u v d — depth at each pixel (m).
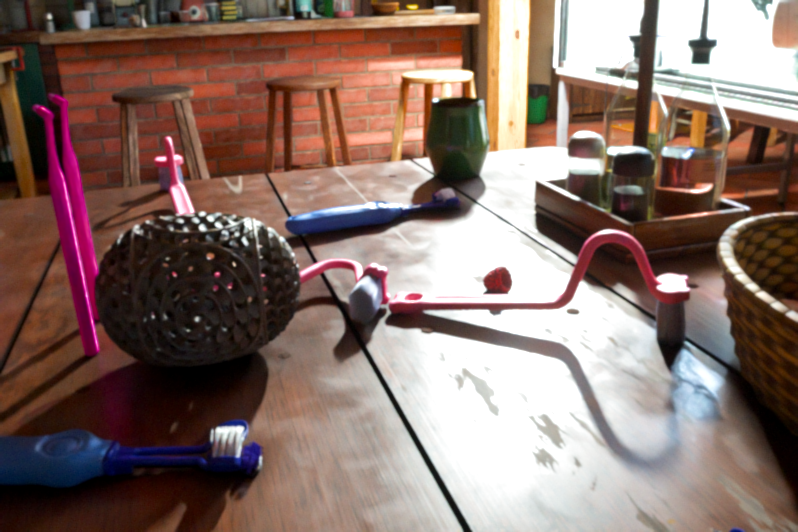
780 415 0.363
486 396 0.407
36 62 4.202
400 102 3.095
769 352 0.350
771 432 0.363
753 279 0.462
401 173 0.930
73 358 0.461
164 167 0.866
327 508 0.319
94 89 3.102
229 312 0.408
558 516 0.310
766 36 3.133
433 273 0.590
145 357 0.415
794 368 0.335
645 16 0.614
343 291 0.559
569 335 0.476
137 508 0.320
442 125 0.855
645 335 0.473
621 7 2.510
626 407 0.391
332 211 0.695
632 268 0.588
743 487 0.323
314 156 3.505
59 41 2.853
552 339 0.472
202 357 0.422
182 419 0.390
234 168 3.406
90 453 0.335
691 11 2.978
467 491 0.328
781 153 4.537
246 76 3.278
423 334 0.484
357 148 3.558
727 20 3.033
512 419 0.384
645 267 0.453
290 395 0.412
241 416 0.392
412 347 0.466
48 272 0.614
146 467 0.345
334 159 2.941
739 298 0.375
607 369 0.432
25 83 4.222
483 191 0.831
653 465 0.342
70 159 0.474
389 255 0.634
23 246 0.687
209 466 0.329
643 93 0.635
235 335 0.416
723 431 0.366
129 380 0.432
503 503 0.320
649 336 0.471
